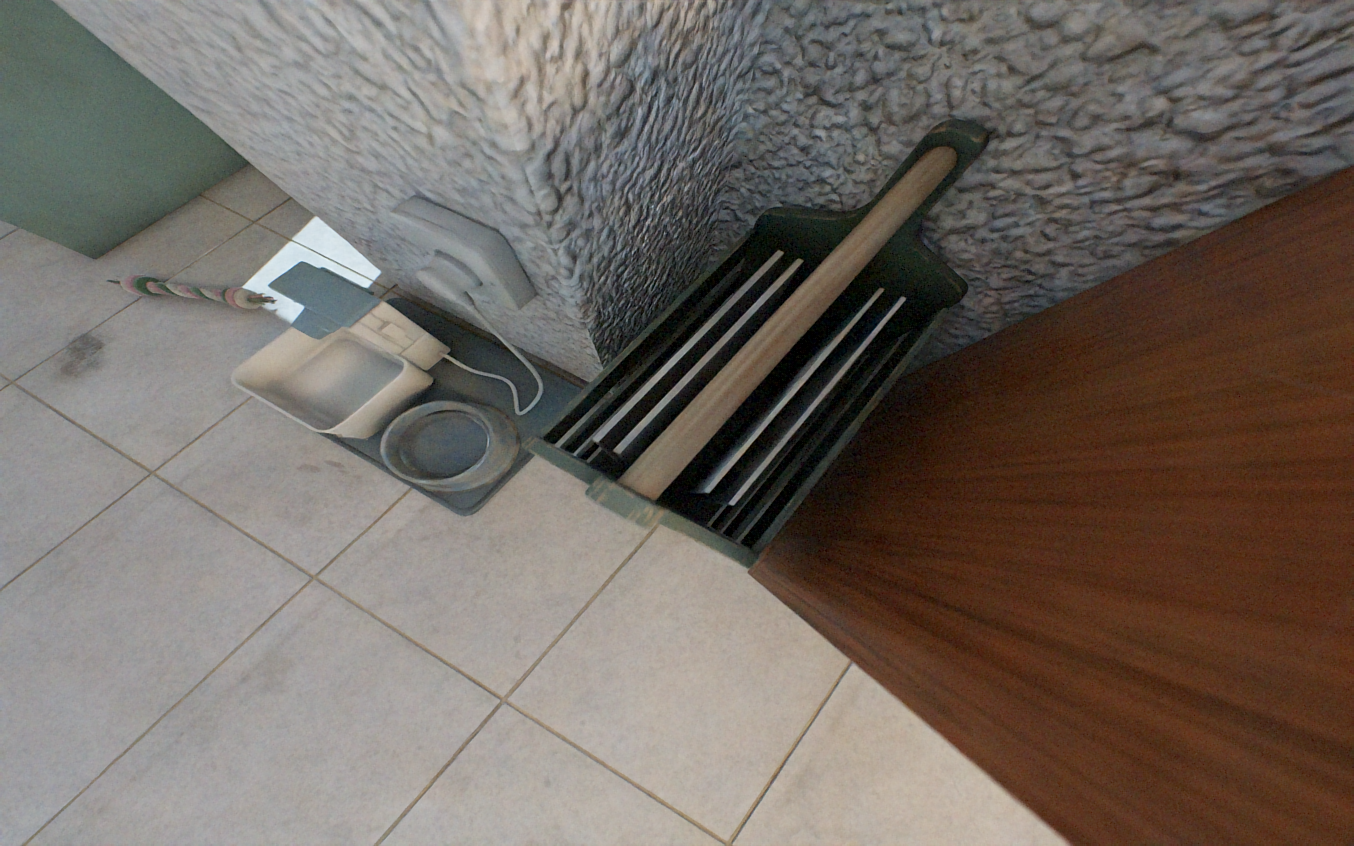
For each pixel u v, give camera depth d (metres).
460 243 0.257
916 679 0.163
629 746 0.463
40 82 0.517
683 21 0.196
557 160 0.196
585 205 0.237
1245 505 0.117
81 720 0.468
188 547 0.527
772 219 0.355
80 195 0.604
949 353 0.438
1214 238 0.213
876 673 0.182
